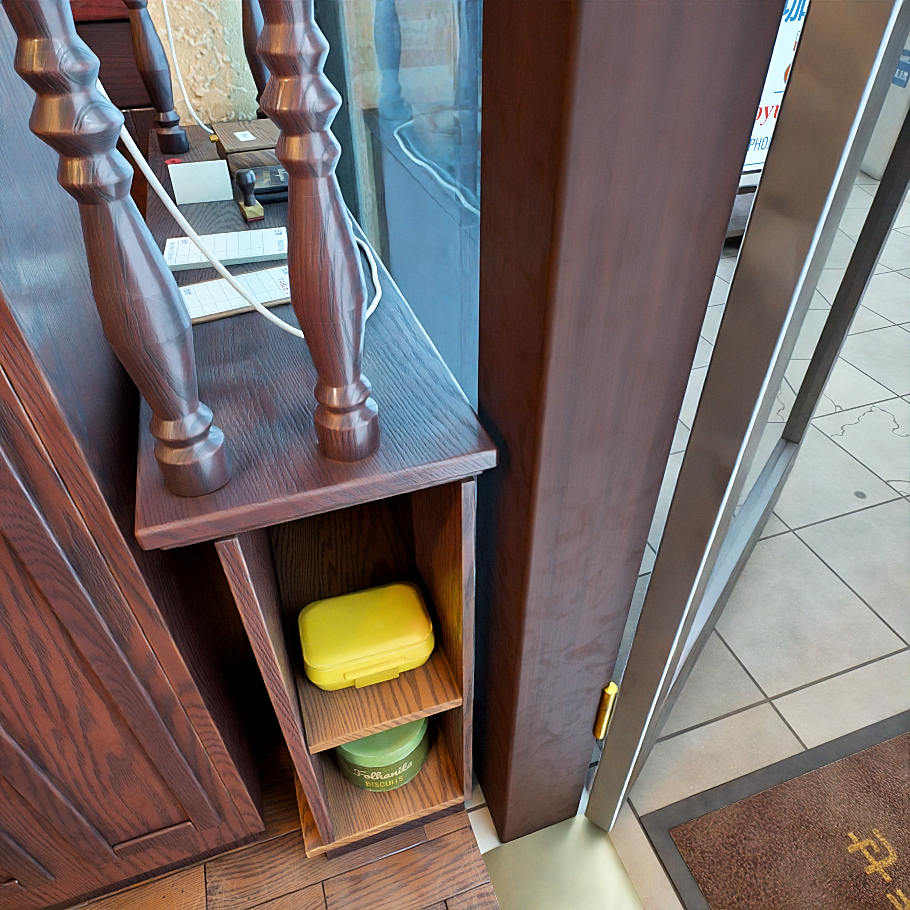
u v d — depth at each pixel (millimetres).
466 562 589
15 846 708
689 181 371
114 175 332
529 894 878
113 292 362
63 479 468
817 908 860
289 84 334
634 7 305
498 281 459
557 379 429
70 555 510
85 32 1150
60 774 669
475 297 1183
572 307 398
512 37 360
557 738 769
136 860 821
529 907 867
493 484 578
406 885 893
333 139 363
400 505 860
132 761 695
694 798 970
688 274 411
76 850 763
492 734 817
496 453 498
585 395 446
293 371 582
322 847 850
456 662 724
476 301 1189
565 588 582
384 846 930
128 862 818
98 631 556
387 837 934
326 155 357
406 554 899
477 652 794
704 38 324
